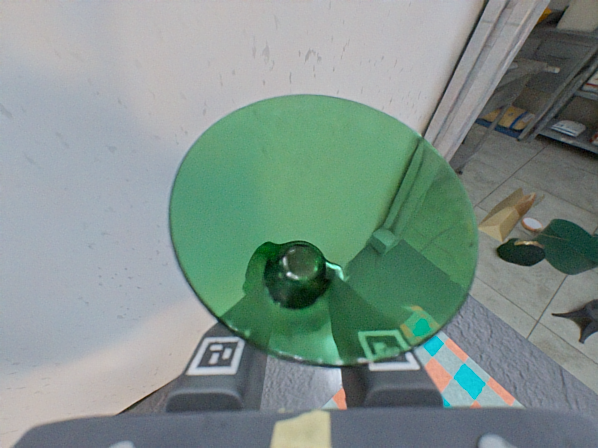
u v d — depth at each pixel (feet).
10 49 0.291
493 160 7.610
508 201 5.655
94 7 0.308
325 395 1.135
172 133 0.460
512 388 1.164
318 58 0.556
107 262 0.549
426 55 0.769
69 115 0.358
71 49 0.319
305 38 0.503
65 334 0.599
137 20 0.337
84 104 0.360
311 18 0.485
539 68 4.790
